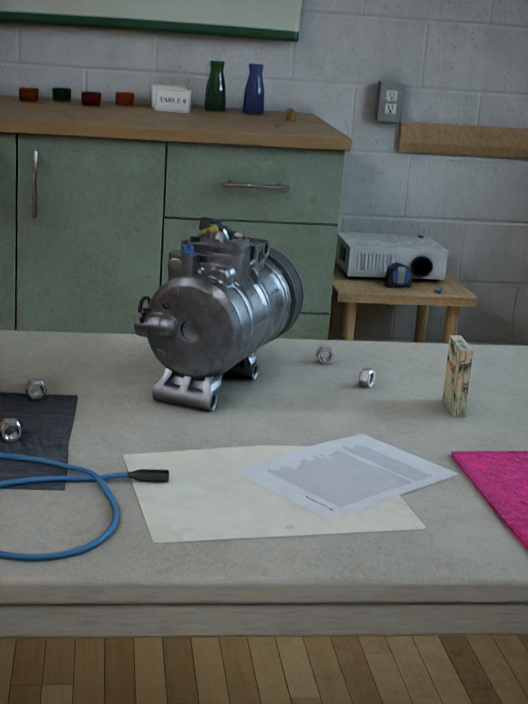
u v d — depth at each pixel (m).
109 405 1.453
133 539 1.110
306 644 2.340
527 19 3.526
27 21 3.308
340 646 2.342
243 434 1.390
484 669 2.298
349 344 1.778
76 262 2.997
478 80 3.563
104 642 2.296
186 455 1.313
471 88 3.568
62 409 1.425
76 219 2.964
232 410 1.466
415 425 1.460
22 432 1.317
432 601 1.084
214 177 2.976
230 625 1.068
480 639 2.405
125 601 1.043
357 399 1.539
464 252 3.726
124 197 2.962
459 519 1.204
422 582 1.077
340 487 1.258
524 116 3.616
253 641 2.337
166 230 3.002
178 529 1.136
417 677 2.255
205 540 1.119
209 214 3.003
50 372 1.557
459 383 1.487
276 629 1.075
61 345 1.673
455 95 3.568
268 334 1.539
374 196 3.633
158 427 1.393
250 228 3.028
